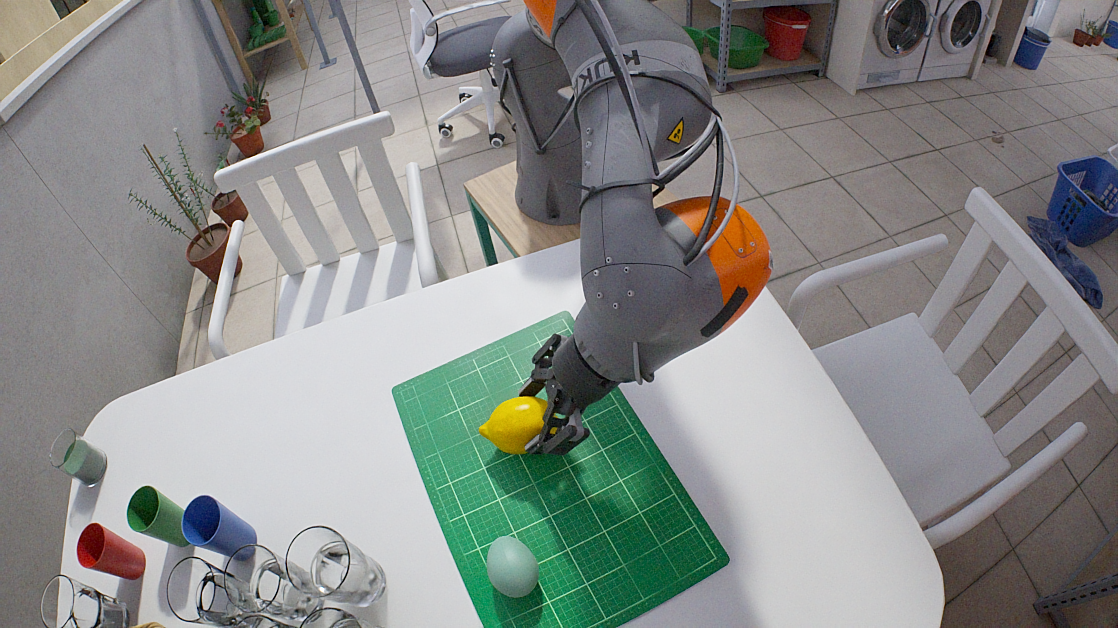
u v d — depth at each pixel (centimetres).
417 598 57.7
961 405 92.8
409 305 87.6
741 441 66.8
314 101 305.4
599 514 62.7
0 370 85.3
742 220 44.5
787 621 51.2
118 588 57.2
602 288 43.6
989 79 268.1
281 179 114.9
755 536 58.6
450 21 363.9
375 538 63.0
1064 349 139.2
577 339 53.0
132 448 73.6
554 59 85.9
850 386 100.3
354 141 113.4
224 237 196.7
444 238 203.9
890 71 248.1
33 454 89.5
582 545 60.4
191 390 80.7
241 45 332.8
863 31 221.1
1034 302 154.1
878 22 216.6
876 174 206.6
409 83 298.4
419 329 84.2
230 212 221.4
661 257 40.3
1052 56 304.0
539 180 108.2
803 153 218.6
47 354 104.9
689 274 41.2
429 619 55.9
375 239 137.9
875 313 161.3
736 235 43.3
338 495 67.2
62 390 107.9
